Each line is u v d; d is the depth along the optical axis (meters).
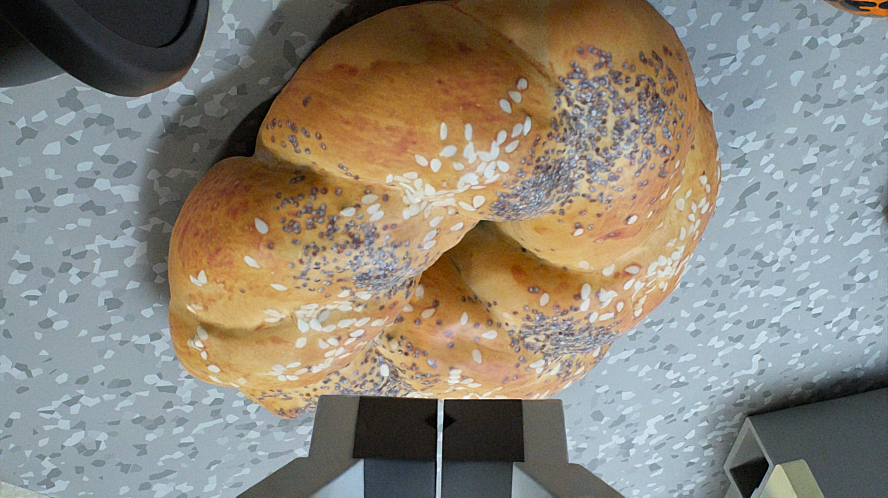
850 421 0.364
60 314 0.262
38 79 0.120
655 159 0.236
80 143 0.235
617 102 0.228
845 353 0.355
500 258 0.258
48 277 0.254
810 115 0.286
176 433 0.297
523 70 0.224
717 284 0.317
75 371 0.274
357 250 0.229
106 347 0.272
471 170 0.224
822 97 0.283
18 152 0.232
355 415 0.189
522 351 0.263
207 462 0.307
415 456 0.181
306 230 0.228
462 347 0.259
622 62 0.227
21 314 0.258
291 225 0.227
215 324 0.245
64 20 0.100
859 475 0.354
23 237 0.245
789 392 0.360
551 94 0.227
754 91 0.276
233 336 0.243
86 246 0.251
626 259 0.256
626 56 0.227
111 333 0.269
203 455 0.305
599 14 0.225
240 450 0.308
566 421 0.338
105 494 0.304
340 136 0.222
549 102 0.227
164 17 0.127
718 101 0.275
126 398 0.284
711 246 0.307
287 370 0.245
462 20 0.224
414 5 0.226
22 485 0.295
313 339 0.242
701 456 0.370
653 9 0.235
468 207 0.231
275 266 0.230
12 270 0.250
